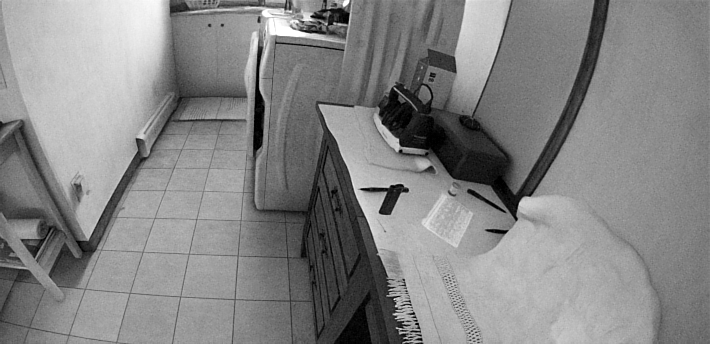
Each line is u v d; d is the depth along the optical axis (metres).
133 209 1.633
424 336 0.410
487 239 0.572
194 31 2.252
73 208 1.195
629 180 0.287
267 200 1.601
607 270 0.228
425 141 0.741
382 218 0.589
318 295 1.007
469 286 0.476
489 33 0.713
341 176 0.702
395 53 0.921
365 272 0.529
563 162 0.523
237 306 1.264
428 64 0.779
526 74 0.574
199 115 2.487
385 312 0.444
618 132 0.296
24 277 1.250
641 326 0.142
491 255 0.493
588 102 0.379
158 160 1.983
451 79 0.811
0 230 0.798
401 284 0.474
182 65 2.507
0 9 0.463
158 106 2.215
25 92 0.748
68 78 0.993
